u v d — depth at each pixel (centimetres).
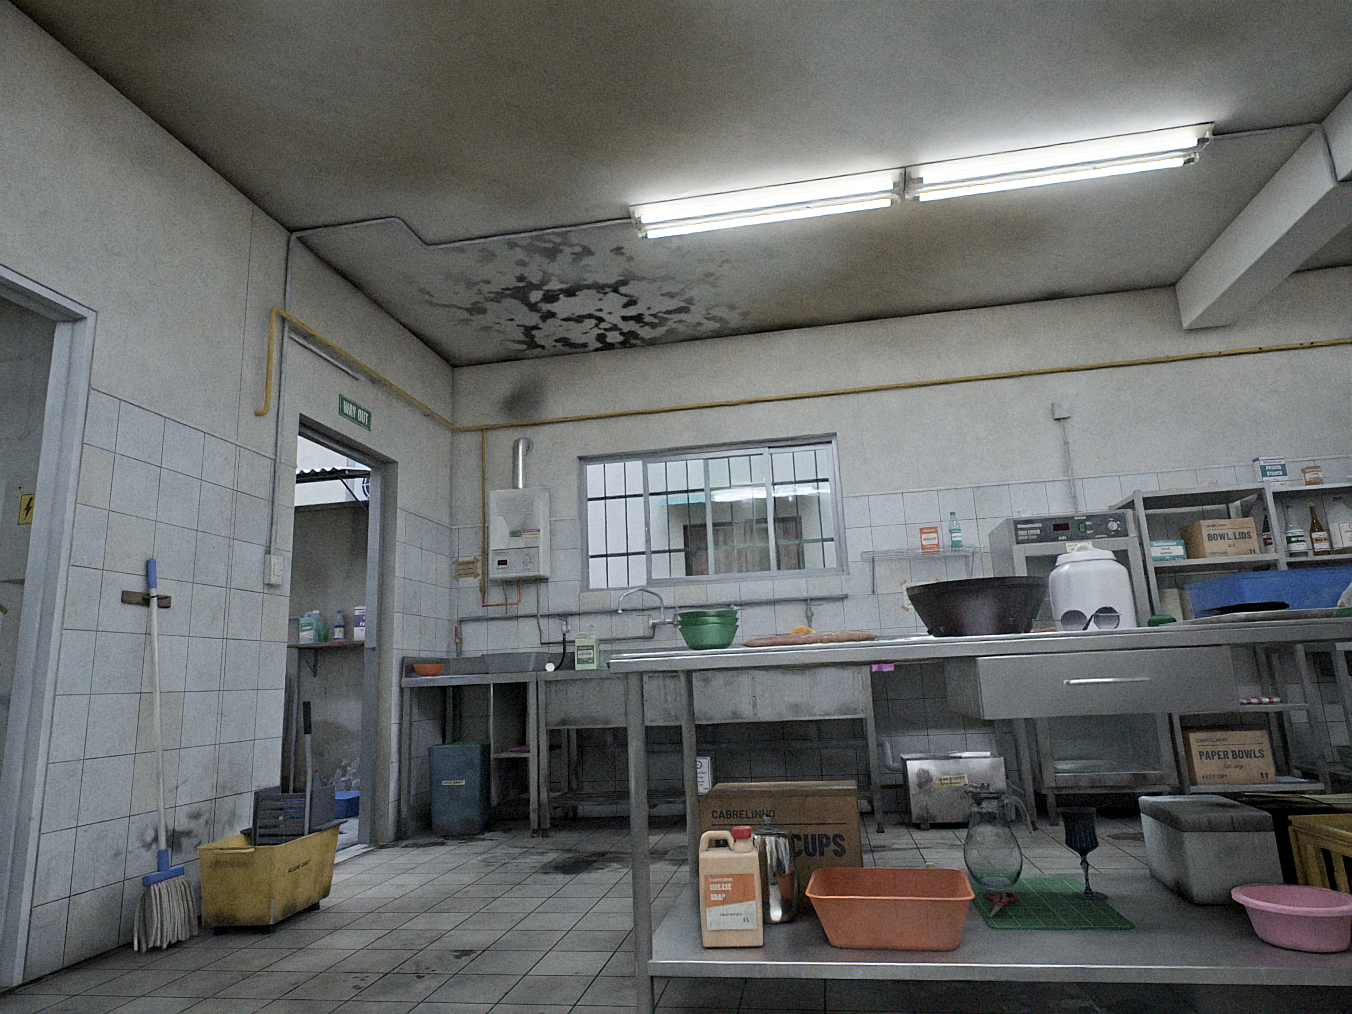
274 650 351.7
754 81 301.9
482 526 526.3
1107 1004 185.4
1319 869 175.3
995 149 348.1
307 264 398.4
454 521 534.0
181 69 283.8
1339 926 155.0
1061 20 279.9
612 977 216.8
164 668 292.2
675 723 420.4
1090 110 326.2
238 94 296.7
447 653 513.5
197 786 303.0
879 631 473.6
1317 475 434.7
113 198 286.6
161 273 305.7
